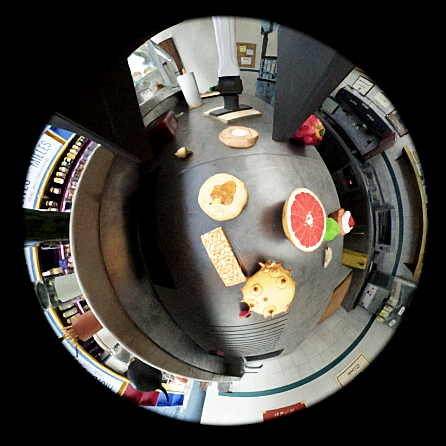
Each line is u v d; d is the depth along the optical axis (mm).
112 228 96
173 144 188
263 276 97
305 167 143
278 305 61
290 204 99
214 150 168
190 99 151
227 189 138
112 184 90
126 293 73
